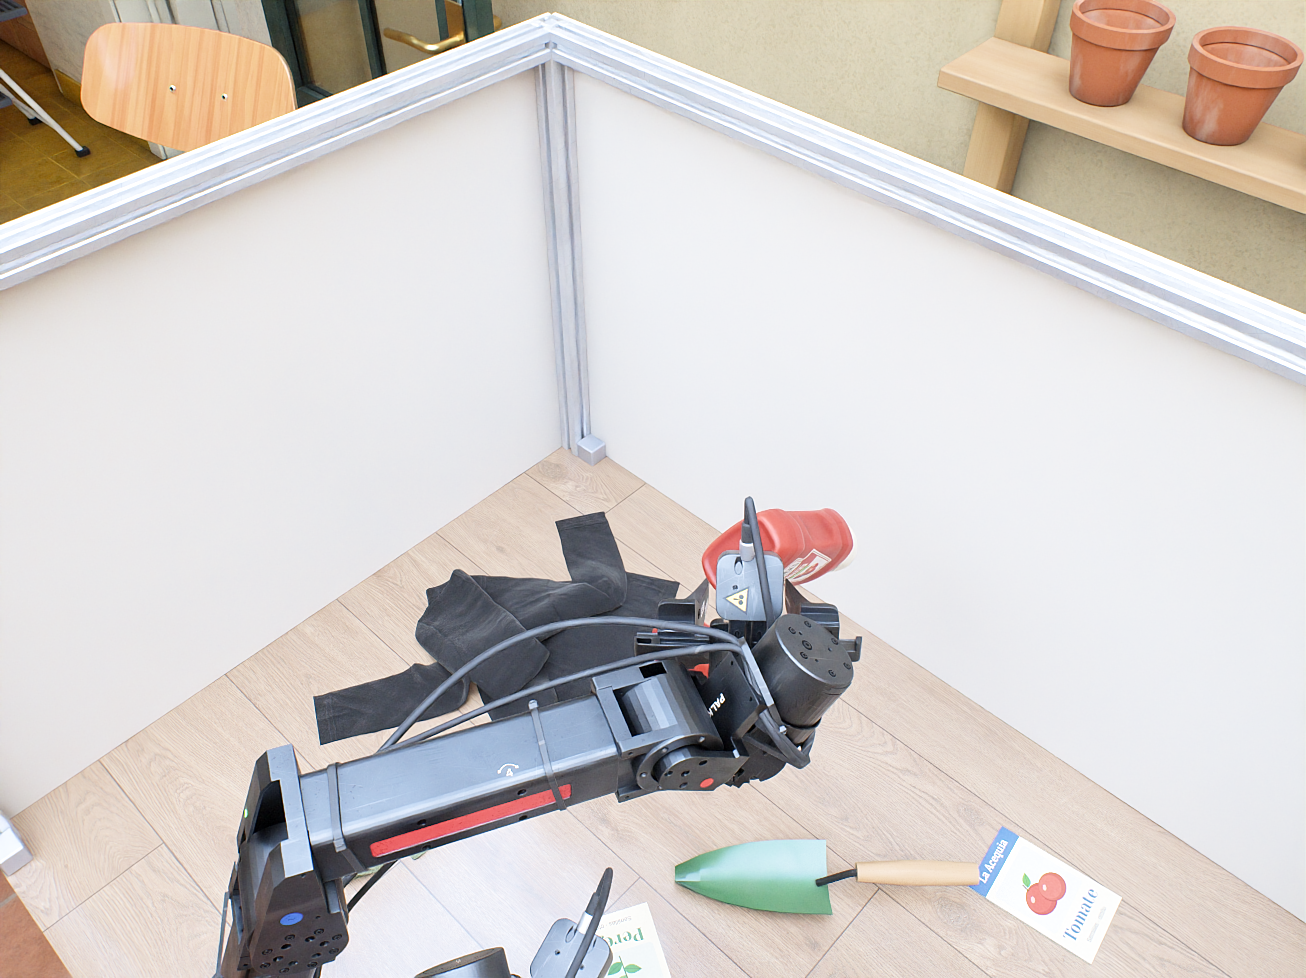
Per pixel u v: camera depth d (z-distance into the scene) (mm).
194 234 941
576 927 778
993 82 1175
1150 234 1317
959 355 975
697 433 1321
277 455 1136
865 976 1006
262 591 1220
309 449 1166
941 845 1098
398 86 994
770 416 1207
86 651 1079
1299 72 1119
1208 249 1279
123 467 1005
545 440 1477
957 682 1222
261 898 619
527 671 1213
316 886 606
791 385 1155
